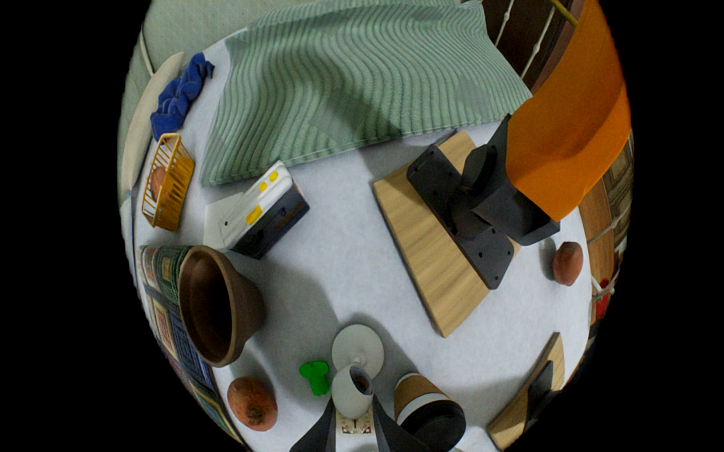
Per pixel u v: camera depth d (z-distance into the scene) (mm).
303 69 357
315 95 319
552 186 71
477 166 136
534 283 199
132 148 165
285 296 196
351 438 111
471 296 189
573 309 152
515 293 198
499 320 184
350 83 335
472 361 163
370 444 106
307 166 281
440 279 201
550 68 429
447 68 378
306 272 213
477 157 145
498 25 599
